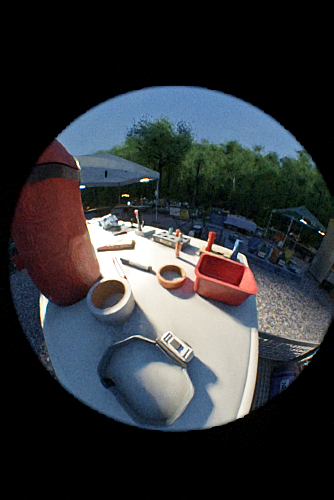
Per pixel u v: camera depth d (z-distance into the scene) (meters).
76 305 0.159
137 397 0.058
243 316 0.188
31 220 0.051
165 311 0.199
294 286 1.249
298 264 2.322
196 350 0.132
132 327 0.157
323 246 1.011
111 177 3.470
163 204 6.429
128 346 0.125
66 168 0.072
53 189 0.067
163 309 0.203
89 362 0.079
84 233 0.171
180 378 0.091
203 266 0.309
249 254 1.988
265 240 4.554
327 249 0.851
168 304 0.215
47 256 0.090
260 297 1.094
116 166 1.703
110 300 0.198
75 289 0.156
